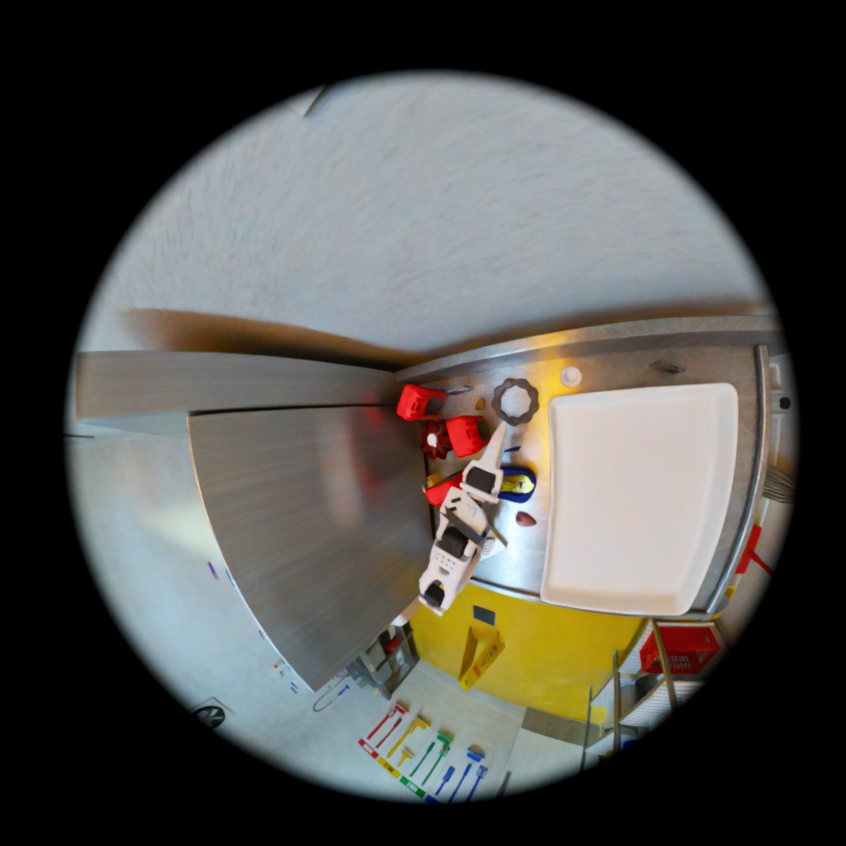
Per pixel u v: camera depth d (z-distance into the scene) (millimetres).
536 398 366
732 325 98
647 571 257
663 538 242
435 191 90
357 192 83
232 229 74
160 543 726
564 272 177
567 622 1085
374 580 379
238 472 200
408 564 479
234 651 913
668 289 151
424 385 532
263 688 945
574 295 224
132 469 632
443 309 277
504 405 419
